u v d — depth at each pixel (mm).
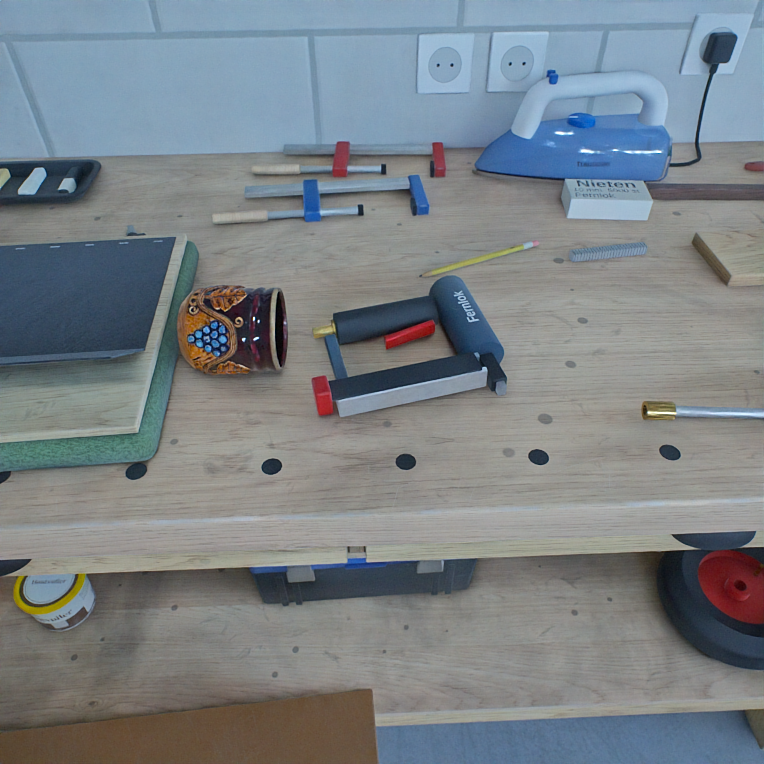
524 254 805
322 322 706
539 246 819
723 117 1028
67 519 519
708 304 726
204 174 975
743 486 539
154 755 799
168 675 1064
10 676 1064
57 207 902
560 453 567
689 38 940
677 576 1104
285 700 846
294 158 1015
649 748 1199
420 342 680
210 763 792
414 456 565
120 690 1047
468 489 539
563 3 904
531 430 587
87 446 538
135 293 672
